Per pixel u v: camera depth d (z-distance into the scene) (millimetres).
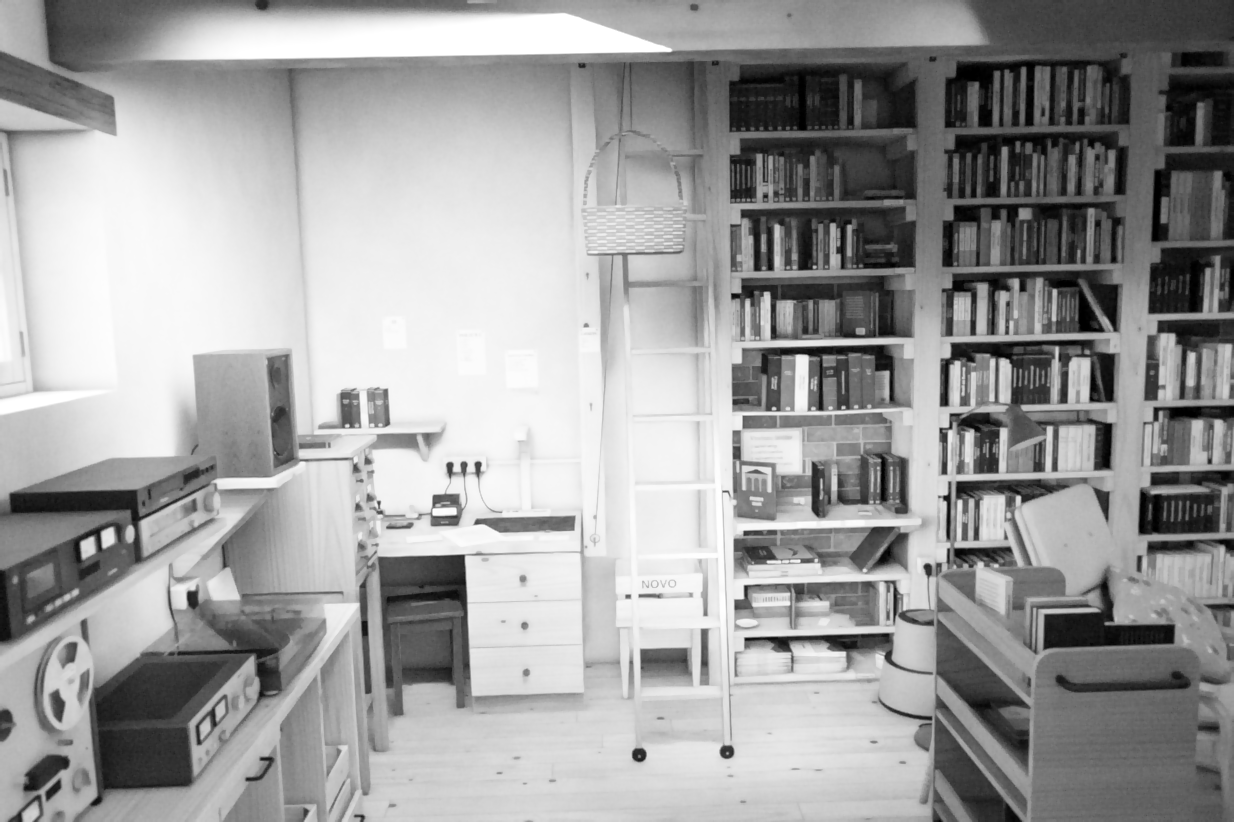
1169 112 4226
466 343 4585
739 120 4187
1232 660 4554
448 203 4502
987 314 4328
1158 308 4330
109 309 2718
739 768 3716
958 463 4403
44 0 2423
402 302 4554
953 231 4274
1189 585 4496
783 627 4507
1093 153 4243
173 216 3139
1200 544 4581
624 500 4700
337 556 3479
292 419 3201
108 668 2652
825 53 2543
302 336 4487
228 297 3592
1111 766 2388
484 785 3633
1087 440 4404
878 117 4502
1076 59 4200
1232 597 4510
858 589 4792
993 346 4652
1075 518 3617
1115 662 2354
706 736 3987
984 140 4424
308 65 2541
